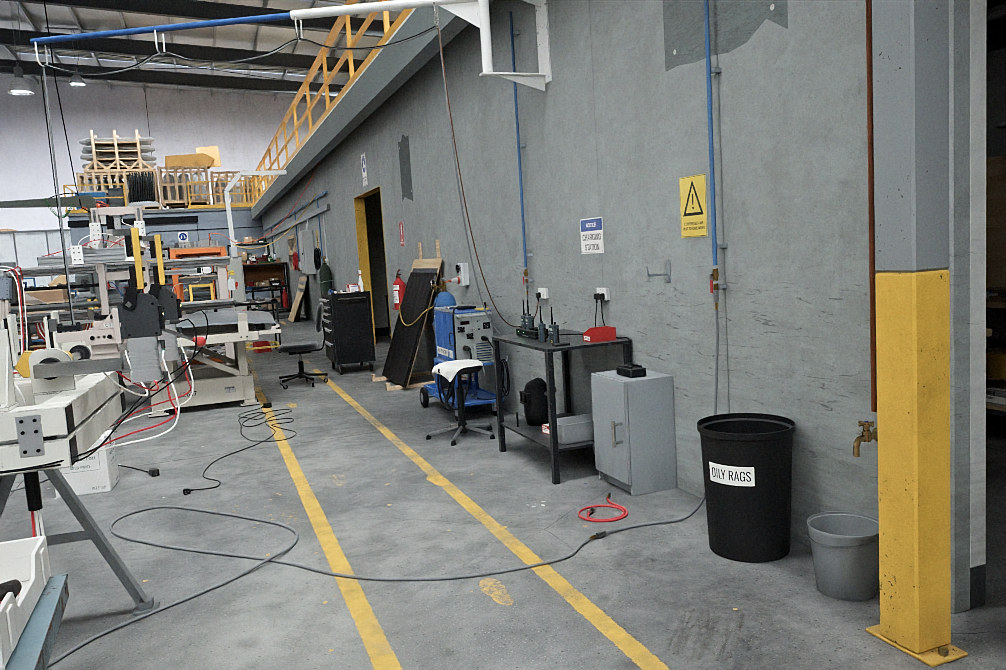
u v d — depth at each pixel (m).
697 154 3.828
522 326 5.138
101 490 4.906
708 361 3.906
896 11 2.286
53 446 2.154
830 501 3.211
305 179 17.174
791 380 3.359
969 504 2.693
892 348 2.414
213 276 9.577
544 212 5.572
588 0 4.690
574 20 4.879
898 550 2.467
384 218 10.328
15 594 1.194
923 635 2.441
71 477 4.853
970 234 2.599
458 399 5.754
